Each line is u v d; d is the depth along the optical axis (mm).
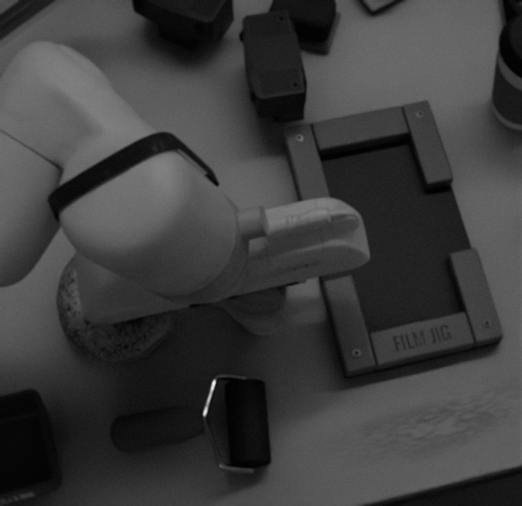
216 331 798
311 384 781
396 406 774
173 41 896
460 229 821
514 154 852
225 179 847
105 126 545
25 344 795
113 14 910
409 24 902
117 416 773
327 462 758
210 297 642
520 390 777
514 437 763
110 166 532
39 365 789
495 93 833
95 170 534
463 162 850
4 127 554
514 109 822
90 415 774
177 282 591
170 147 536
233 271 634
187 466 758
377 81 880
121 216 528
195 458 761
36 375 786
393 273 807
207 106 873
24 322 802
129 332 762
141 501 749
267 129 864
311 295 808
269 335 796
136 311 684
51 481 715
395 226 822
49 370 787
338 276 807
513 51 766
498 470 754
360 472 755
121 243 527
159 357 790
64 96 551
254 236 631
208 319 801
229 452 745
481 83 879
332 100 873
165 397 778
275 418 771
